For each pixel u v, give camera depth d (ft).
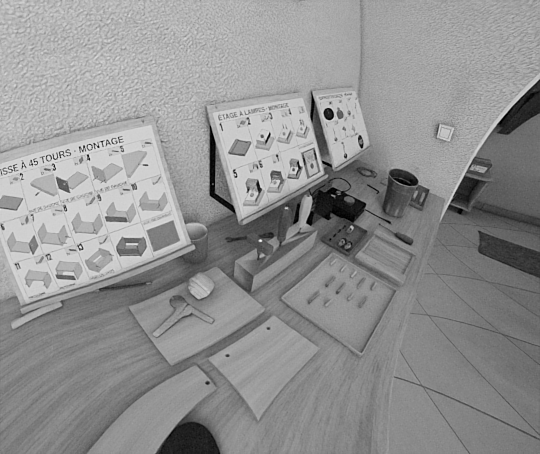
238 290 2.056
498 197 6.359
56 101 1.605
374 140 4.347
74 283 1.538
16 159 1.452
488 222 6.074
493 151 6.203
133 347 1.509
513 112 5.598
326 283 2.081
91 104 1.781
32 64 1.395
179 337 1.604
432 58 2.968
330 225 2.887
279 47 2.738
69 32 1.483
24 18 1.236
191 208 2.723
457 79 2.786
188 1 1.937
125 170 1.892
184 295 2.002
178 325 1.712
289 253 2.251
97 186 1.763
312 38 3.050
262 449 1.013
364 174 4.012
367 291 1.883
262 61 2.652
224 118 2.440
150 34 1.864
